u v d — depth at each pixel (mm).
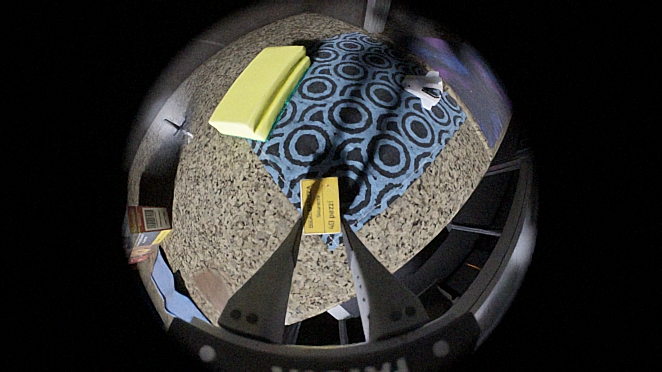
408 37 166
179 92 174
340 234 141
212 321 140
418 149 145
